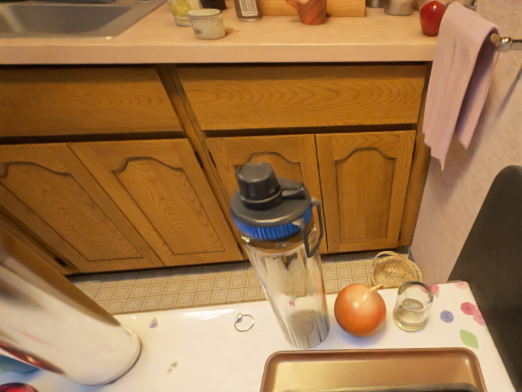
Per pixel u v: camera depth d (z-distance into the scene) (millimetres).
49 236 1098
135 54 702
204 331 424
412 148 1021
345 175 1078
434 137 795
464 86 626
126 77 753
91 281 1383
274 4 889
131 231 1132
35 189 958
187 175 984
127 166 940
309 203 246
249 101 835
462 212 874
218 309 447
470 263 681
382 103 890
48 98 764
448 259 1014
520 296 510
